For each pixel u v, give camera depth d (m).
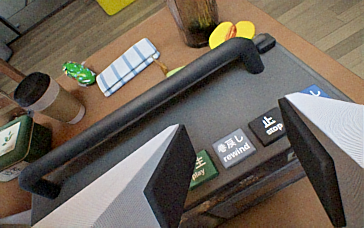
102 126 0.136
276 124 0.129
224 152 0.133
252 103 0.148
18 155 0.346
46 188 0.159
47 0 3.021
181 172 0.057
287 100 0.057
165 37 0.447
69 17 2.441
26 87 0.343
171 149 0.056
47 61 2.110
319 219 0.212
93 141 0.139
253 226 0.229
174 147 0.058
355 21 1.086
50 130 0.428
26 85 0.347
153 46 0.419
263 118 0.134
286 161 0.146
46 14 2.762
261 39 0.157
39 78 0.336
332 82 0.273
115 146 0.174
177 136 0.062
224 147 0.134
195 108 0.163
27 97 0.327
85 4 2.454
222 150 0.134
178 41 0.425
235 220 0.238
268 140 0.126
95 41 1.954
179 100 0.173
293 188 0.233
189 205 0.131
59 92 0.363
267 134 0.128
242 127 0.142
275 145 0.129
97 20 2.146
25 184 0.143
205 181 0.132
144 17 1.846
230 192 0.145
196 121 0.157
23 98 0.327
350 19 1.102
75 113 0.398
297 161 0.156
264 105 0.144
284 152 0.127
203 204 0.139
